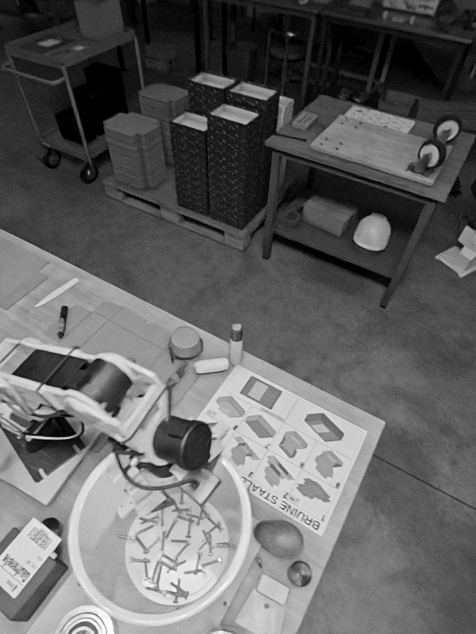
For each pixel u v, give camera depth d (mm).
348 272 2557
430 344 2214
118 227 2795
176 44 5185
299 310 2350
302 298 2410
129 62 4756
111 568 697
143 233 2759
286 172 3279
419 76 4679
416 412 1954
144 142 2554
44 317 1195
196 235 2755
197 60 4024
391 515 1658
